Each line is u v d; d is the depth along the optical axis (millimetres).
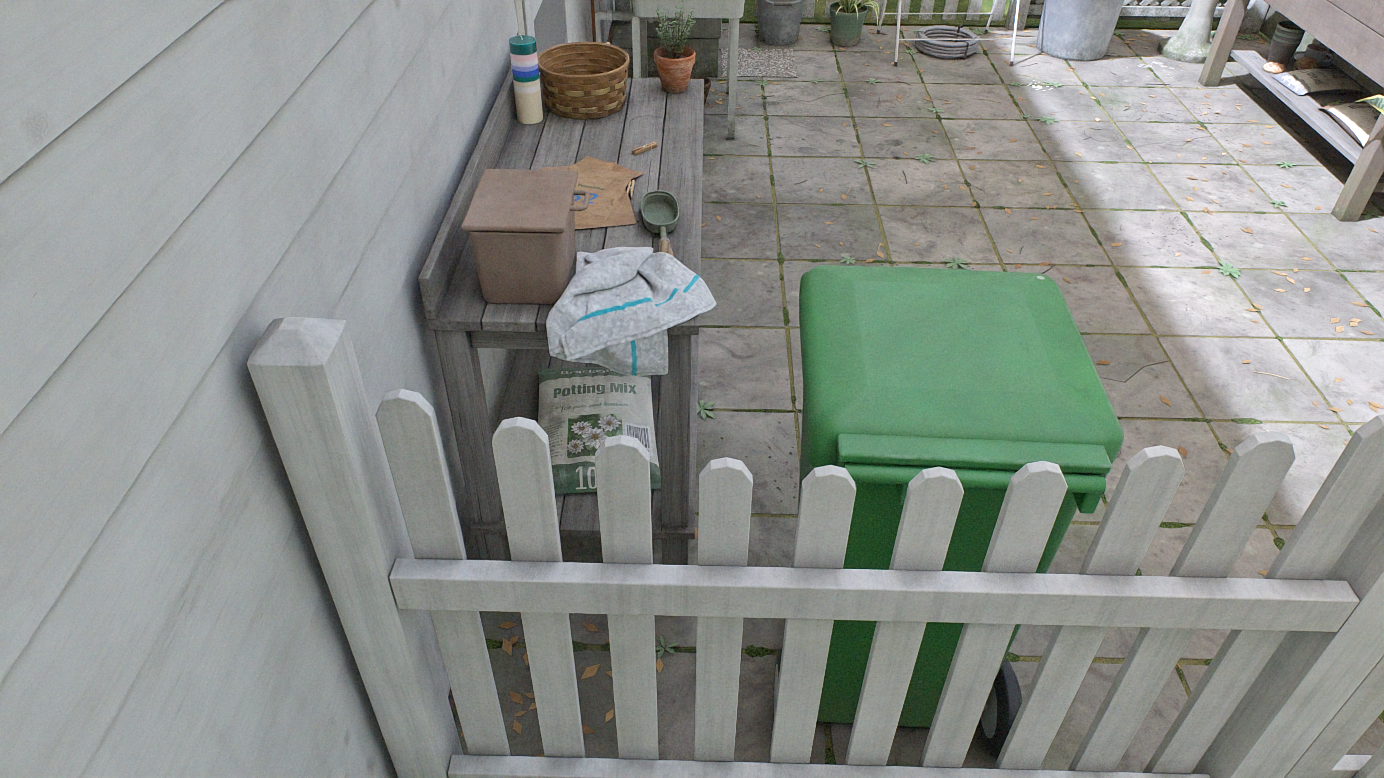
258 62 1113
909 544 1273
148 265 907
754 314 3170
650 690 1510
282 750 1221
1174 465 1168
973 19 5307
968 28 5318
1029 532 1252
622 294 1762
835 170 3977
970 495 1524
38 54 745
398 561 1310
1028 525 1244
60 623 790
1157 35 5252
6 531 723
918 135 4243
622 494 1225
